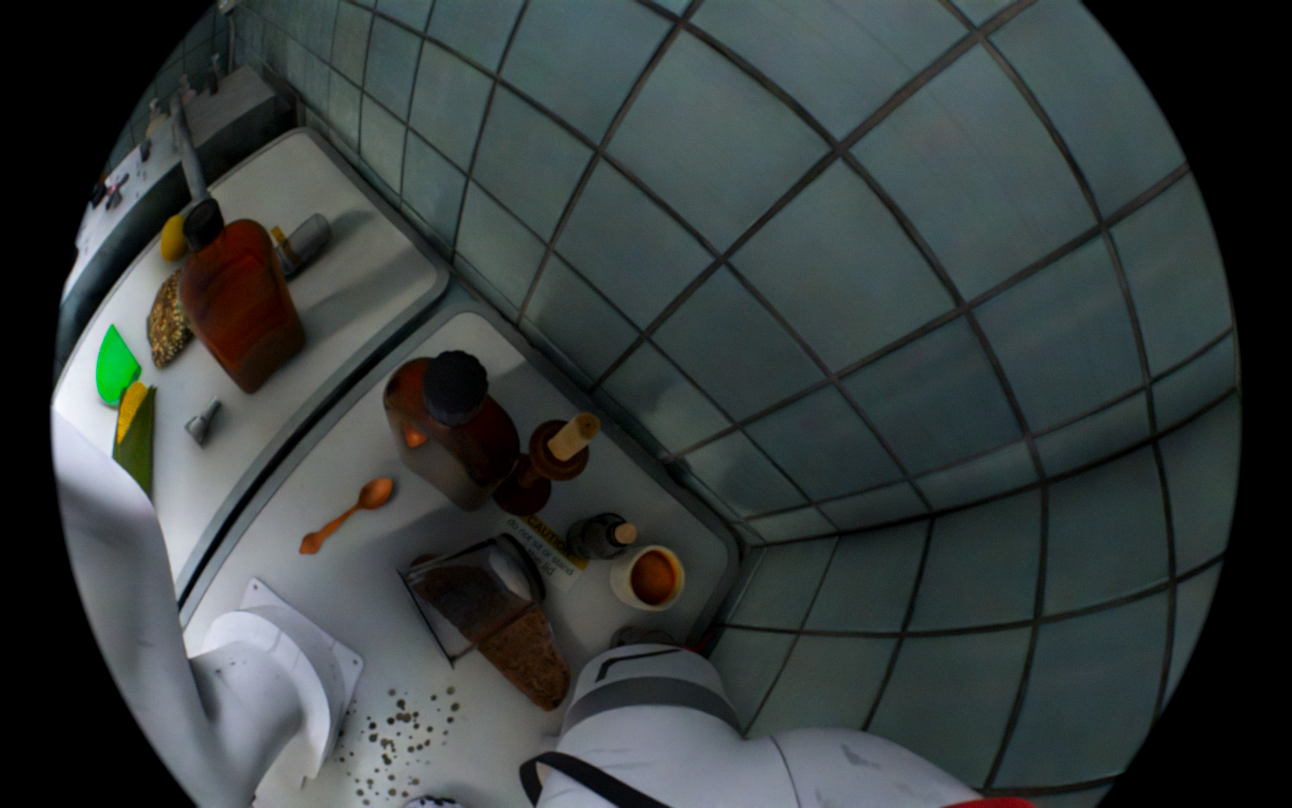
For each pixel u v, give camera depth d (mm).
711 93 182
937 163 144
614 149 239
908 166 154
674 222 258
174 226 202
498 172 300
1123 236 86
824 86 149
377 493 323
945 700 167
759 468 388
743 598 434
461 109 265
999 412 206
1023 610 163
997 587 194
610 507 424
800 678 283
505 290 412
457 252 415
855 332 240
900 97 133
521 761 293
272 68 316
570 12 171
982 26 76
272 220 322
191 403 235
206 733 51
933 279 186
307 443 300
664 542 438
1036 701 110
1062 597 140
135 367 180
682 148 216
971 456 244
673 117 203
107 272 146
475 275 422
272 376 296
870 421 283
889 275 202
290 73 311
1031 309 155
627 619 393
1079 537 152
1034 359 169
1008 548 205
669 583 379
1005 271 154
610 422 469
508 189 309
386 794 215
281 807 135
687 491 486
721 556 463
